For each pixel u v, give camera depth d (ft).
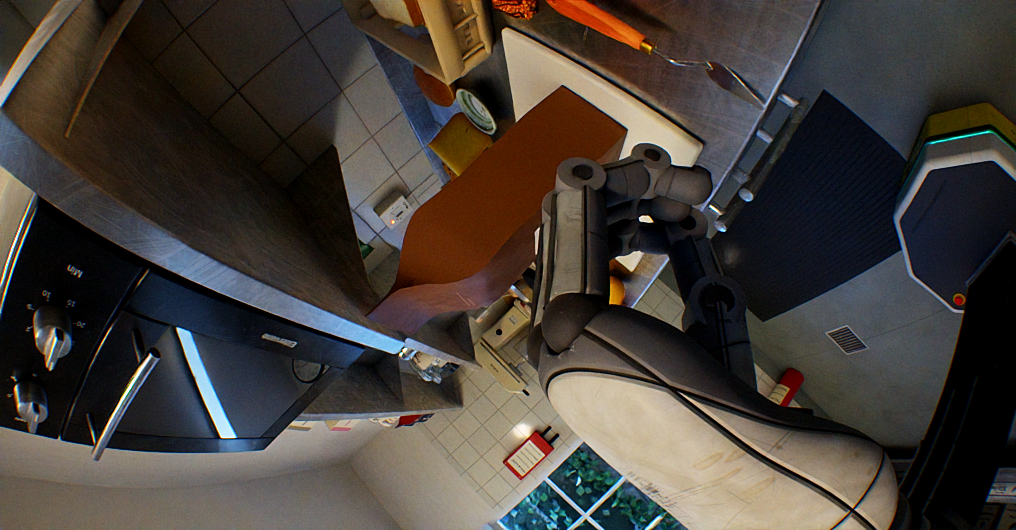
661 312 8.081
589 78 1.169
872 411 4.888
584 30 1.055
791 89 3.113
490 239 1.108
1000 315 0.936
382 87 2.436
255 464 4.469
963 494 0.599
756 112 0.798
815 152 3.352
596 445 0.310
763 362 7.257
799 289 5.056
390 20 1.676
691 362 0.247
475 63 1.436
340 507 5.989
